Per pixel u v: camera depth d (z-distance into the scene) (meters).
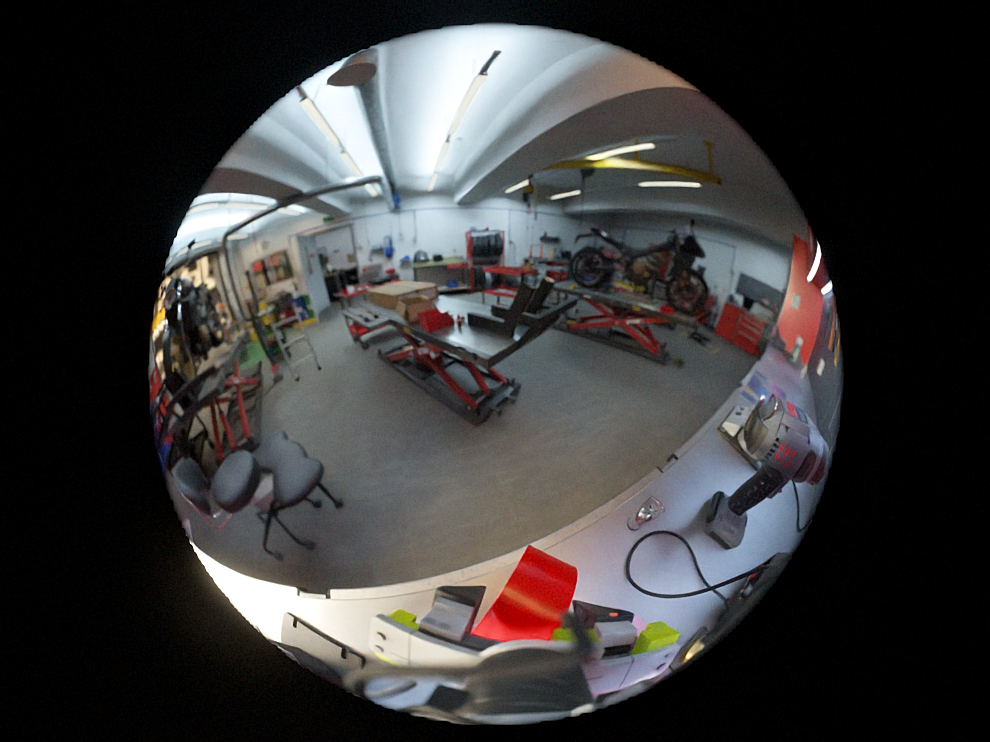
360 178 1.729
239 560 0.437
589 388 2.038
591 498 1.126
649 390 1.987
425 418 1.712
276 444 0.892
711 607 0.085
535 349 2.730
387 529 0.961
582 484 1.211
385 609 0.143
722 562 0.134
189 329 0.632
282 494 0.664
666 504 0.240
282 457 0.829
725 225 2.774
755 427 0.134
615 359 2.530
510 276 5.591
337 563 0.738
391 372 2.294
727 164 0.975
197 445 0.817
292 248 3.450
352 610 0.131
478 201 4.333
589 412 1.756
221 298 2.269
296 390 1.980
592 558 0.199
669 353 2.606
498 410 1.721
